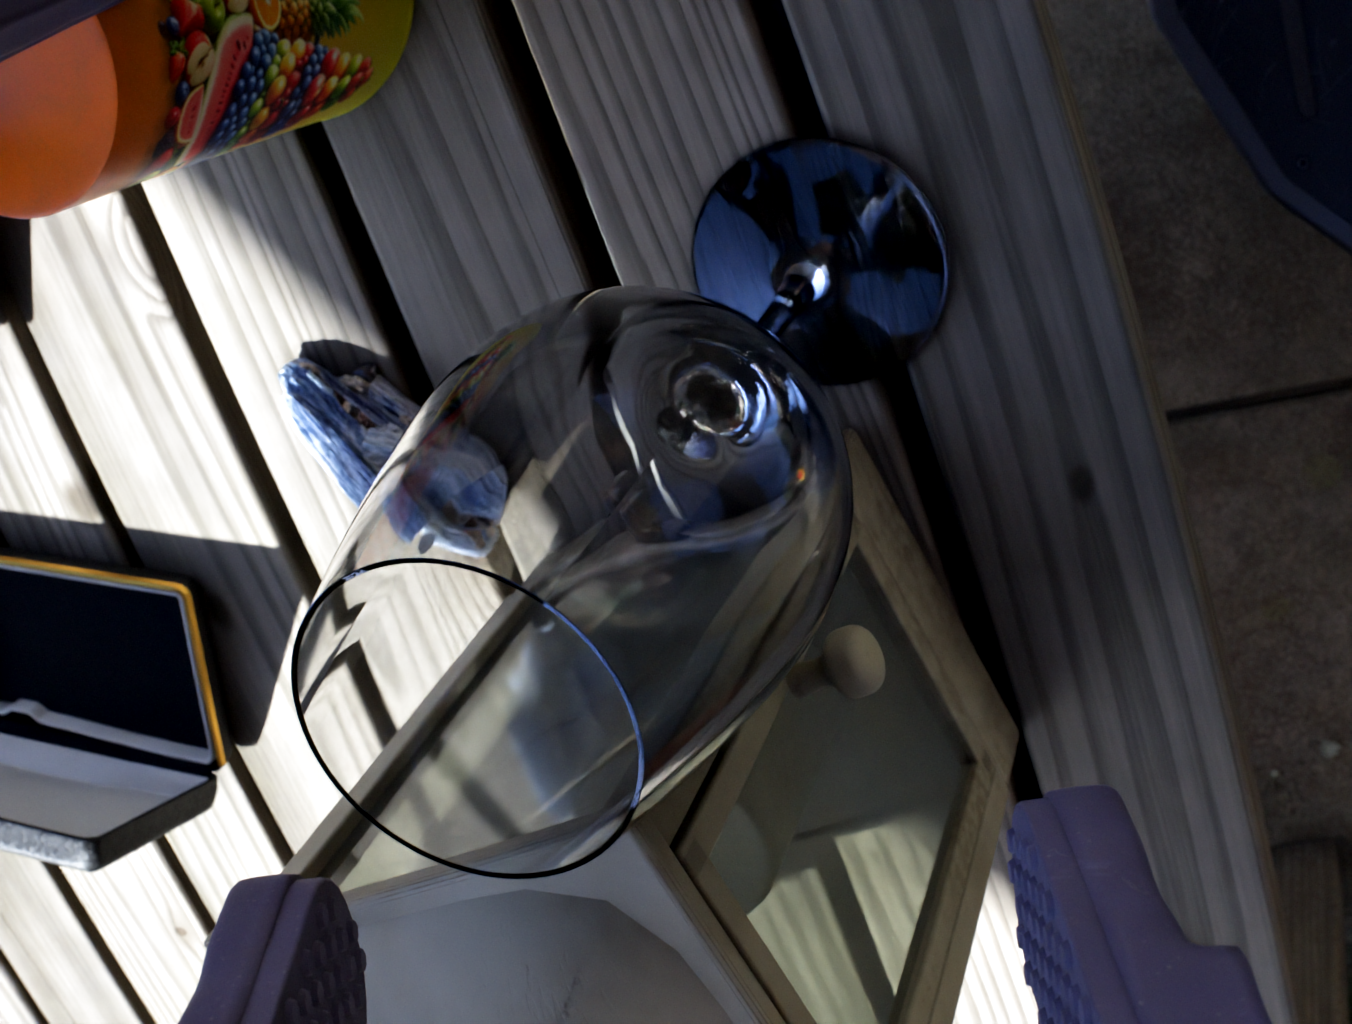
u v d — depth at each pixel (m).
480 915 0.300
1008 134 0.400
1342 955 1.197
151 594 0.545
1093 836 0.161
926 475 0.465
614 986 0.291
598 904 0.292
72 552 0.559
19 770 0.574
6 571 0.563
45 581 0.559
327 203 0.467
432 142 0.447
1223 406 1.177
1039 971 0.164
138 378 0.515
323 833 0.367
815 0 0.399
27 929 0.671
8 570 0.563
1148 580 0.442
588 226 0.459
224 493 0.525
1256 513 1.198
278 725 0.565
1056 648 0.460
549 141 0.447
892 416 0.446
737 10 0.406
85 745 0.580
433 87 0.440
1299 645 1.235
